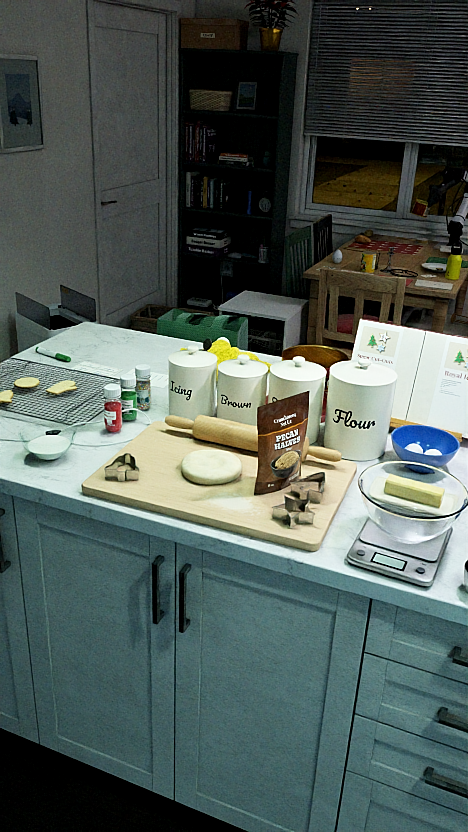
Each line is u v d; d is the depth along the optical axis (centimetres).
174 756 168.3
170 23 464.3
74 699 174.9
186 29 464.6
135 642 158.4
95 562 153.4
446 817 142.3
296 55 466.0
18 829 177.8
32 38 345.6
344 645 135.3
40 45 351.8
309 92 486.8
